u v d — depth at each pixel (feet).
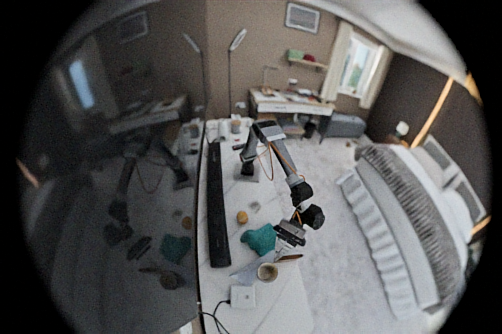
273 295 1.520
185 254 0.725
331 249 4.064
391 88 6.056
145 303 0.260
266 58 5.533
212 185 2.408
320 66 6.001
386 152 3.945
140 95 0.390
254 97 5.658
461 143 2.182
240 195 2.554
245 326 1.218
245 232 2.013
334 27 4.150
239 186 2.681
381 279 3.113
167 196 0.639
